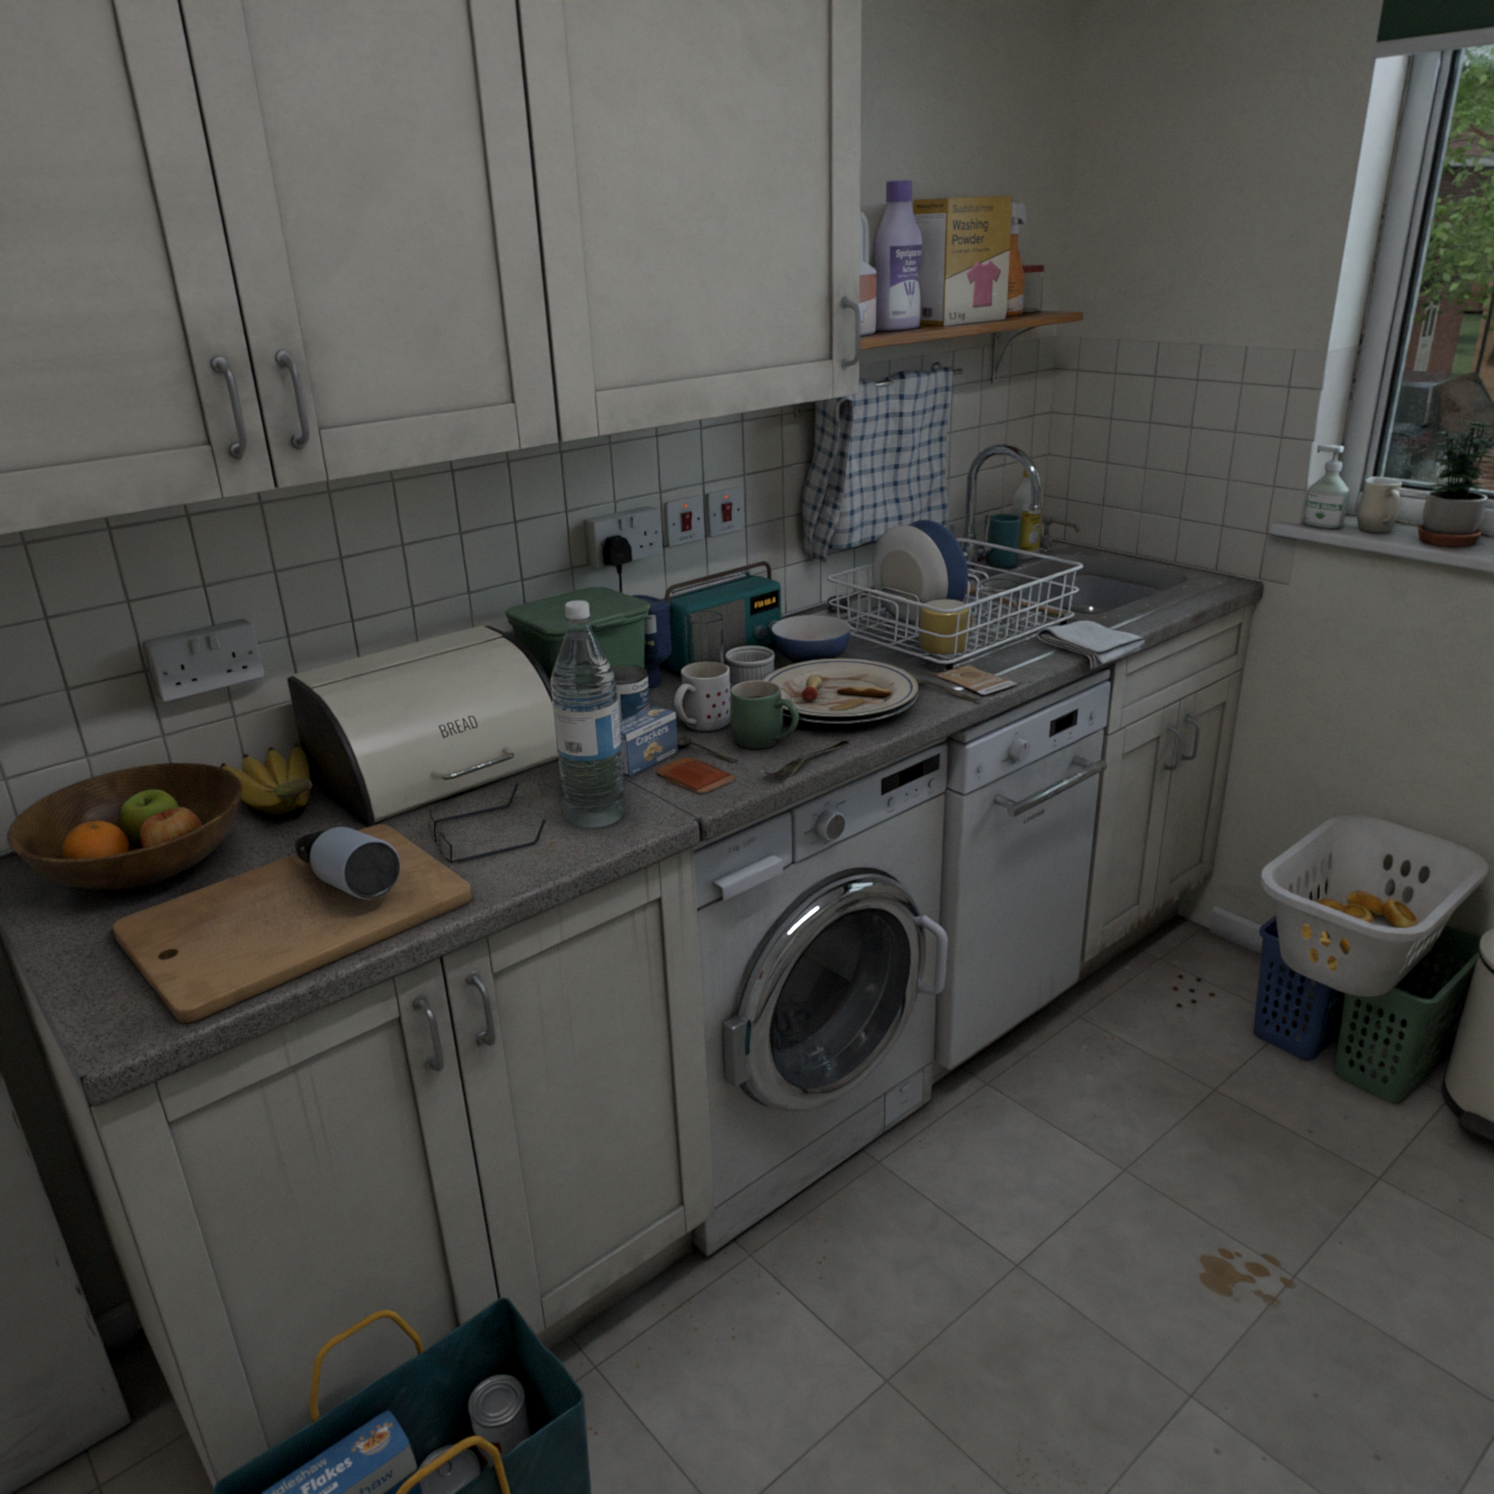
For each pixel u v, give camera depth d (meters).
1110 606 2.735
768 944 1.873
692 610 2.083
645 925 1.654
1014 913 2.311
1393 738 2.449
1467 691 2.311
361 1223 1.480
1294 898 2.214
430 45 1.362
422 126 1.383
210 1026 1.244
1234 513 2.571
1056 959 2.484
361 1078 1.415
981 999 2.326
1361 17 2.113
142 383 1.271
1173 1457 1.701
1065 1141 2.285
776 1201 2.129
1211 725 2.647
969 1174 2.215
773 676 2.038
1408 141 2.234
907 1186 2.193
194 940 1.359
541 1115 1.631
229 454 1.344
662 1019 1.736
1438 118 2.197
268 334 1.333
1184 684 2.489
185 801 1.642
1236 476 2.543
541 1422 1.632
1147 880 2.652
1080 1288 1.973
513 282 1.508
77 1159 1.805
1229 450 2.538
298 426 1.385
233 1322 1.398
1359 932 2.133
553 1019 1.592
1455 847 2.368
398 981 1.400
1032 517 2.739
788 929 1.874
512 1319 1.605
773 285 1.793
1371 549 2.333
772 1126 2.048
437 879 1.468
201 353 1.294
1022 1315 1.928
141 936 1.371
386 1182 1.487
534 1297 1.722
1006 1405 1.784
